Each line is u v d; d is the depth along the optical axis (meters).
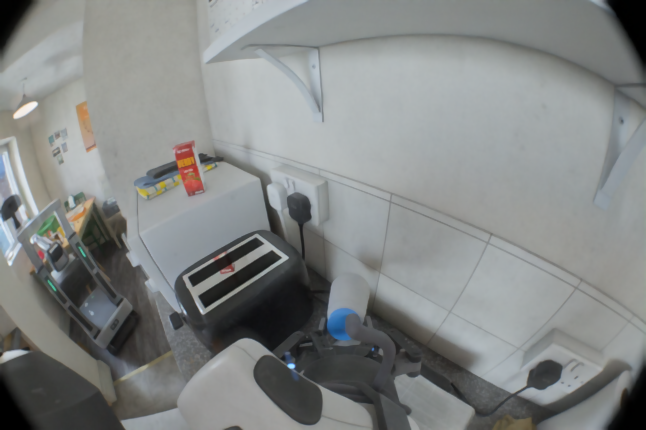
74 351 0.568
